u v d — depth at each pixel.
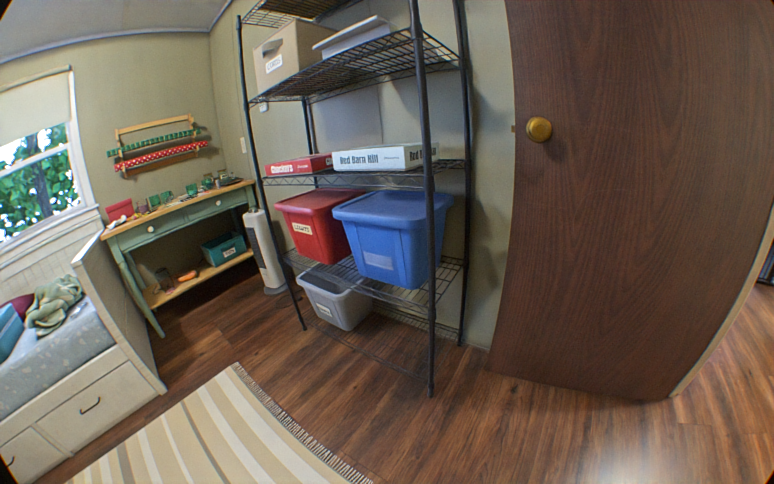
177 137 1.338
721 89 0.181
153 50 1.002
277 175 0.851
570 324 0.625
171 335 1.139
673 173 0.337
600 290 0.541
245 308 1.417
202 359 0.994
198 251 1.707
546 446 0.540
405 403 0.804
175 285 1.309
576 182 0.491
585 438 0.512
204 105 1.509
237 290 1.623
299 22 0.551
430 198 0.514
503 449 0.575
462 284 0.912
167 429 0.588
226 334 1.185
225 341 1.132
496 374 0.864
